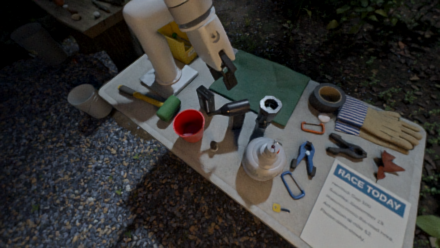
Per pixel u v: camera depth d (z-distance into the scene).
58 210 1.177
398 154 0.540
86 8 1.288
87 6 1.303
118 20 1.279
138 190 1.217
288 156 0.555
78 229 1.117
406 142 0.533
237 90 0.700
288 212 0.473
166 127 0.634
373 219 0.455
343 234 0.441
